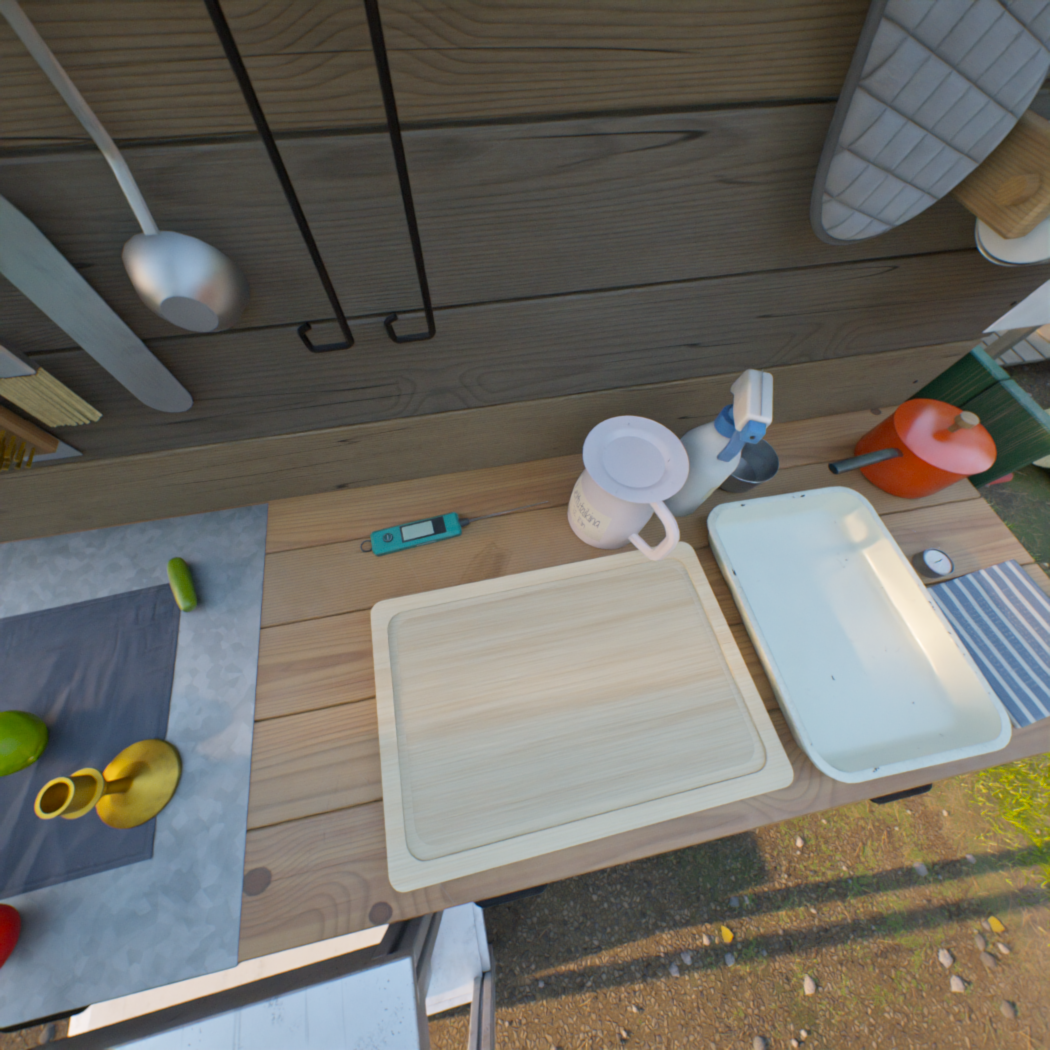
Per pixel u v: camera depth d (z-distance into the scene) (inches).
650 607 19.47
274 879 15.44
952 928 40.78
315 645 19.25
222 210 10.54
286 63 8.53
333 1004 13.29
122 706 17.87
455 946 35.13
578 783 16.25
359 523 22.12
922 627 19.34
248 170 9.93
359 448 20.00
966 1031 37.60
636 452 17.82
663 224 13.05
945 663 18.60
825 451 24.83
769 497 21.48
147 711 17.80
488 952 35.68
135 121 8.85
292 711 17.99
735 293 16.02
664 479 17.07
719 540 20.32
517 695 17.64
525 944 39.70
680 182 12.04
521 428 21.05
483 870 14.99
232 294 11.13
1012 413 22.59
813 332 18.84
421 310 14.30
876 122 10.17
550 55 9.17
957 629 19.90
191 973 14.23
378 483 23.02
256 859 15.69
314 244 10.73
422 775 16.27
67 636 19.14
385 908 15.12
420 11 8.25
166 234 10.00
